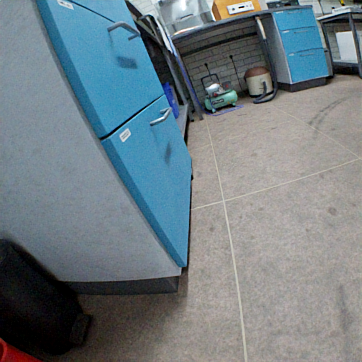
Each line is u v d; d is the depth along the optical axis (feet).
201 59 6.725
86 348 1.176
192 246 1.885
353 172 1.733
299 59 4.630
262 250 1.527
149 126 1.369
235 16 4.193
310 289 1.059
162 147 1.538
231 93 5.950
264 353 0.836
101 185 0.897
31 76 0.620
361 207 1.350
